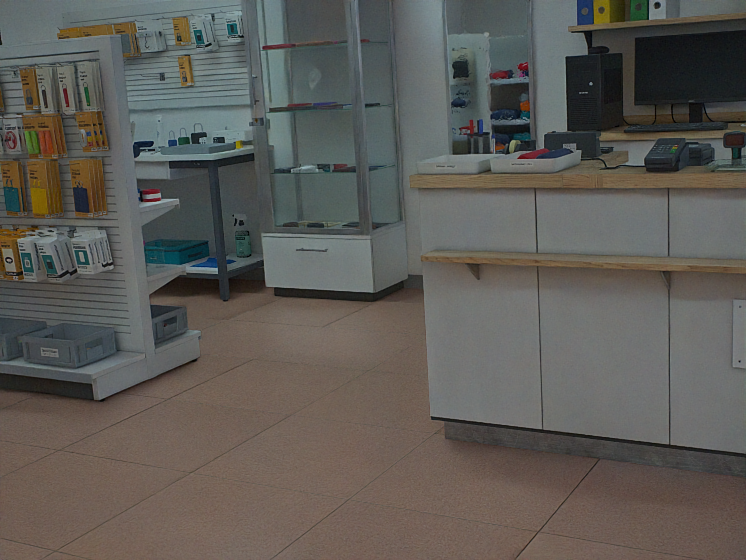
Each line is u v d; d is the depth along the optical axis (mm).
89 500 3221
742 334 2922
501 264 3132
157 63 6529
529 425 3316
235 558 2770
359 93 5425
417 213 5886
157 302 6053
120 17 6611
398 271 5880
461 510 2976
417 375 4300
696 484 3050
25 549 2906
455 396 3426
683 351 3022
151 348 4461
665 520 2830
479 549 2731
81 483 3363
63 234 4517
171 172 5978
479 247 3271
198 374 4521
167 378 4490
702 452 3123
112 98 4220
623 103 5191
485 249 3262
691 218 2931
